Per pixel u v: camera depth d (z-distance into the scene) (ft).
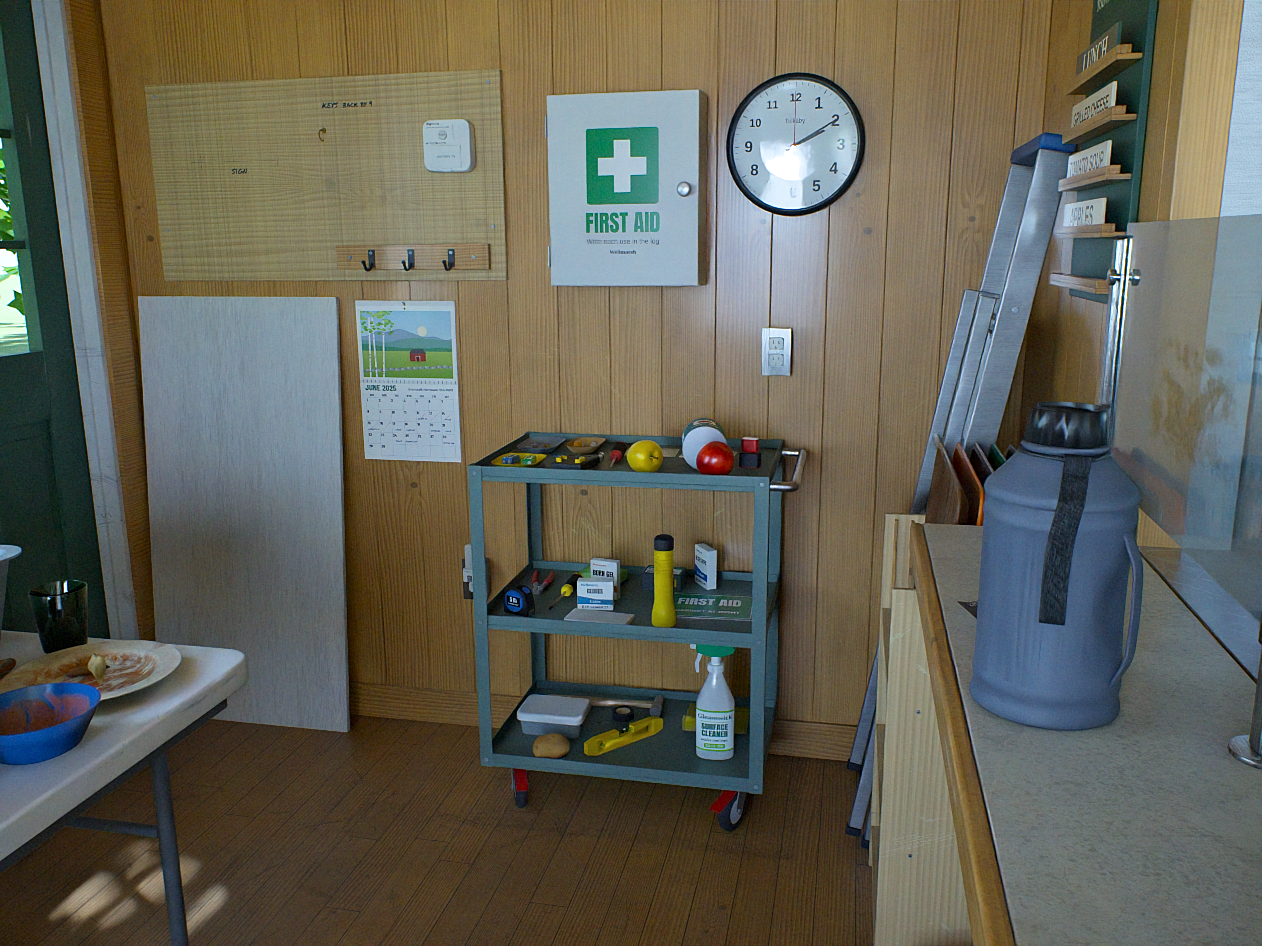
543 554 9.240
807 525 8.672
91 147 8.909
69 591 9.336
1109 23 5.489
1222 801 2.598
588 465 7.707
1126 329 4.550
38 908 7.089
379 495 9.461
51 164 8.855
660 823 8.065
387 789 8.604
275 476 9.426
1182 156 4.371
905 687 5.513
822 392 8.409
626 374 8.724
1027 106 7.641
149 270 9.465
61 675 4.867
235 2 8.750
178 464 9.624
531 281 8.725
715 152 8.182
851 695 8.912
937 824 5.641
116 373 9.320
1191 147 4.356
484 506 9.262
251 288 9.287
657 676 9.260
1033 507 2.867
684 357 8.588
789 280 8.273
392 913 7.005
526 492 8.942
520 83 8.390
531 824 8.066
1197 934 2.102
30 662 4.886
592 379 8.796
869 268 8.124
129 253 9.471
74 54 8.690
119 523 9.542
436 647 9.675
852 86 7.866
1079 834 2.459
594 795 8.483
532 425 9.000
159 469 9.673
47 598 9.052
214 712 4.954
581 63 8.254
